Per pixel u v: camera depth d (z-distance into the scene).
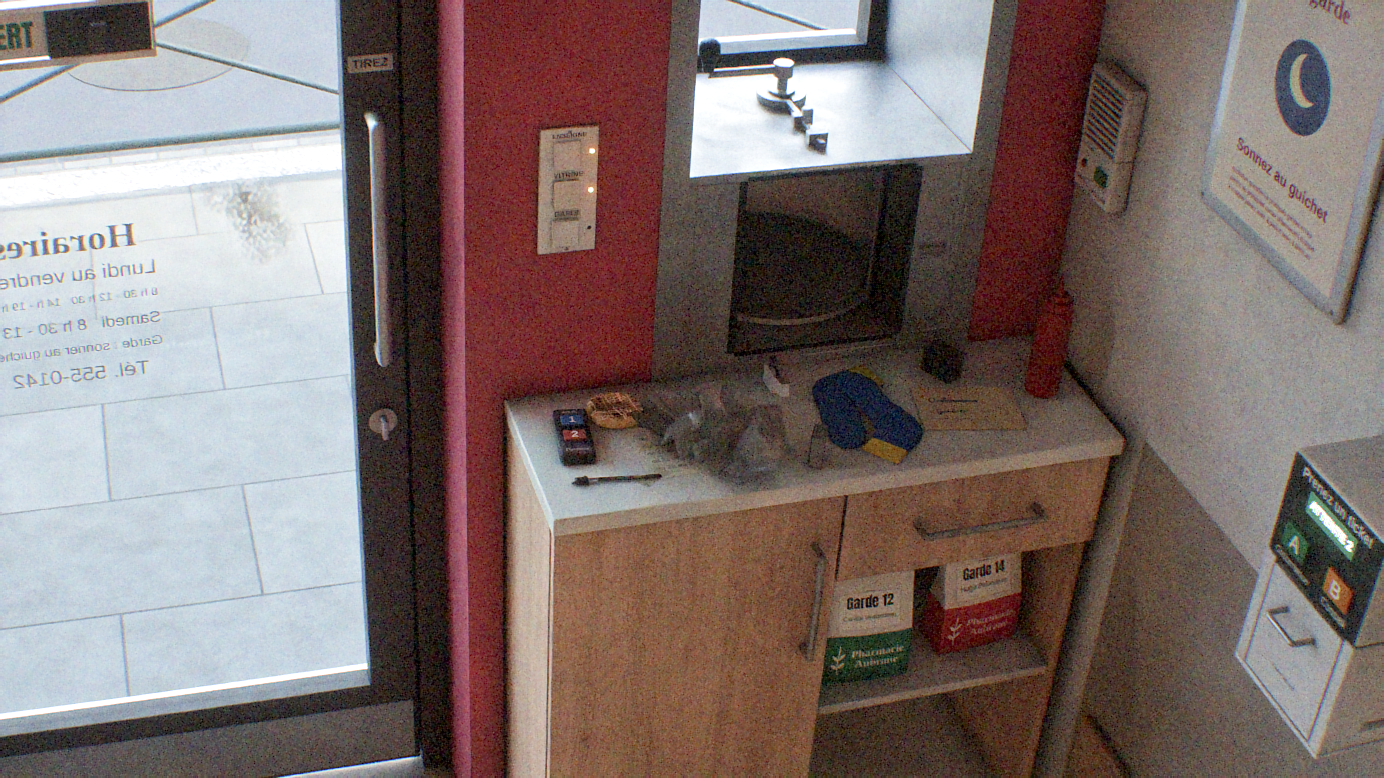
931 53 2.939
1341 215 2.244
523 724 3.063
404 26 2.683
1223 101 2.468
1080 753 3.098
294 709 3.342
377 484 3.122
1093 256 2.902
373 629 3.291
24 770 3.245
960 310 3.000
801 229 3.238
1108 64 2.757
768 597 2.826
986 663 3.126
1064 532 2.933
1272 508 2.494
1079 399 2.918
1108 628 2.991
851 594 3.005
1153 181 2.699
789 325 2.997
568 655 2.777
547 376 2.849
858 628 3.024
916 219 2.878
